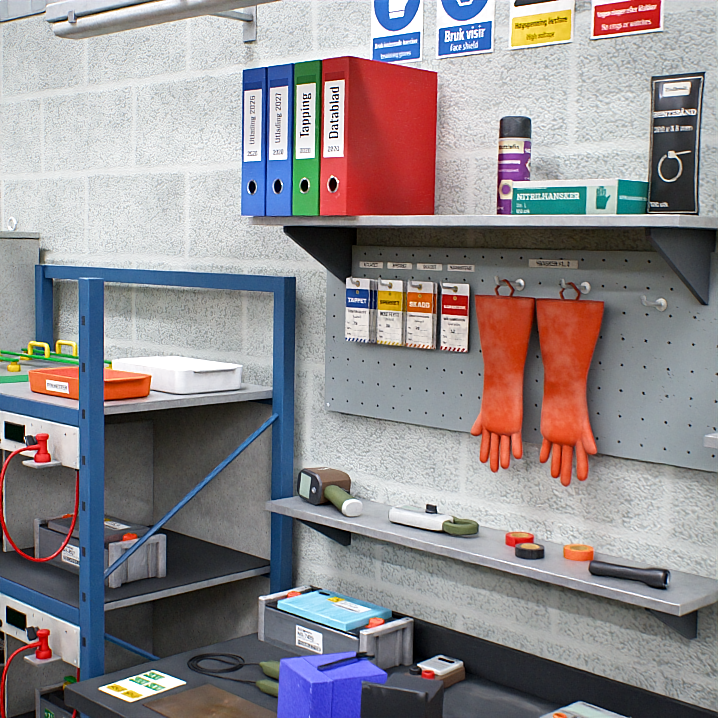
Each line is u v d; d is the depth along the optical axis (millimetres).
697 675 2266
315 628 2669
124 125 3479
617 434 2343
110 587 2794
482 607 2628
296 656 2704
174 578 2878
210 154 3208
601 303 2292
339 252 2802
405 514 2586
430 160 2631
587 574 2240
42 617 2734
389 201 2542
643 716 2310
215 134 3189
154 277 3314
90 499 2582
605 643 2408
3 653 3307
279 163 2580
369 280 2735
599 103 2350
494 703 2448
